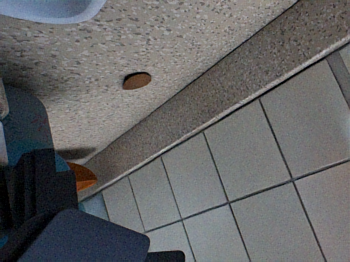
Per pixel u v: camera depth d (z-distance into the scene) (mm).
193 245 262
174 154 268
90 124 233
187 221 264
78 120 215
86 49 137
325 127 184
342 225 182
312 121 188
